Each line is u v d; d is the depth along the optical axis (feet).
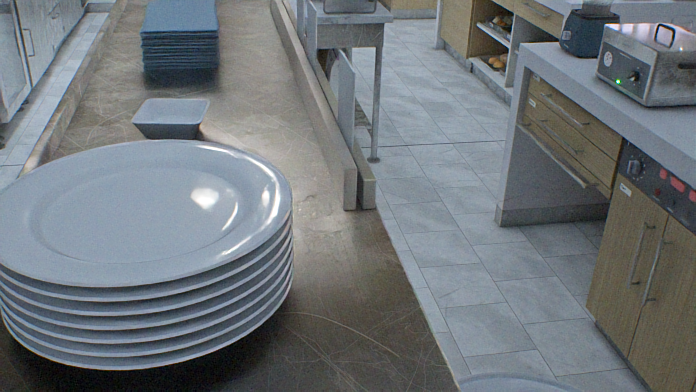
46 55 16.567
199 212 1.497
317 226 1.892
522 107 10.084
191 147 1.742
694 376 6.663
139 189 1.586
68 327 1.294
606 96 7.850
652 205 7.157
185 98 2.784
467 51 18.215
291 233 1.498
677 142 6.671
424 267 9.967
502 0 15.707
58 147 2.318
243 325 1.414
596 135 8.156
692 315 6.636
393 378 1.364
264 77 3.055
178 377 1.350
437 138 14.334
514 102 10.173
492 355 8.290
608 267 8.074
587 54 9.195
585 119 8.382
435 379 1.365
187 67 3.135
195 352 1.335
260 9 4.263
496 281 9.697
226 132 2.475
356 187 1.947
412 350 1.441
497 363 8.164
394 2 23.367
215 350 1.424
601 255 8.212
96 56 3.123
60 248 1.352
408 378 1.365
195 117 2.514
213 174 1.660
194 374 1.359
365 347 1.445
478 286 9.575
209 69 3.138
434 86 17.390
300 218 1.929
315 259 1.743
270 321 1.514
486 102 16.417
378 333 1.487
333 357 1.414
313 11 2.662
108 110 2.640
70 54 19.034
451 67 18.906
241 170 1.637
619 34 7.864
